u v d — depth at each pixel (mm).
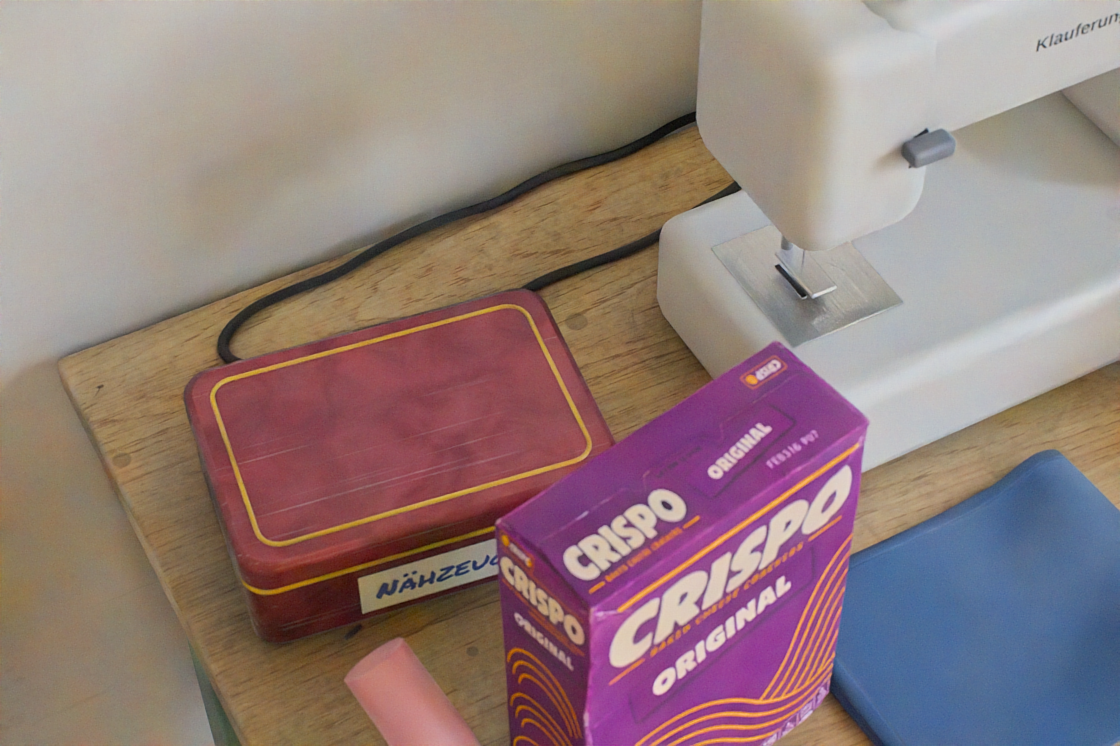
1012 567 1100
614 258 1261
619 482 876
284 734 1043
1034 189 1183
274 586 1035
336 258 1269
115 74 1122
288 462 1071
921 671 1058
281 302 1244
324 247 1285
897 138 1004
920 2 976
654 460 883
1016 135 1214
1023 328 1119
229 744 1430
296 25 1159
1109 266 1142
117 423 1182
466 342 1126
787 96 985
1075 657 1061
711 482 875
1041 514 1114
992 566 1101
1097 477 1148
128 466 1161
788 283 1134
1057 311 1125
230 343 1222
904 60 971
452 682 1063
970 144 1209
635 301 1242
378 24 1187
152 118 1154
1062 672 1056
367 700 919
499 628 1085
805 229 1029
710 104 1064
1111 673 1049
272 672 1068
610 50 1290
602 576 843
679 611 877
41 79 1101
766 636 956
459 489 1058
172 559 1117
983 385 1132
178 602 1100
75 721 1483
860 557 1105
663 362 1209
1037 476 1126
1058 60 1028
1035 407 1183
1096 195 1180
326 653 1076
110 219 1188
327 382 1108
